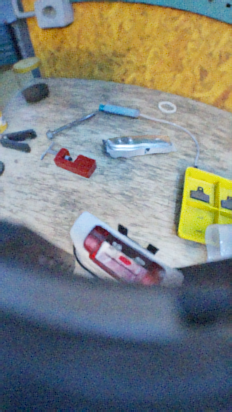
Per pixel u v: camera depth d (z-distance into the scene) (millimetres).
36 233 63
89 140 363
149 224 294
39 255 67
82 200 310
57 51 393
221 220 295
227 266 65
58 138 366
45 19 269
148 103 419
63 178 327
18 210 302
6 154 352
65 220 296
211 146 366
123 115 396
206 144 367
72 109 406
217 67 326
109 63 408
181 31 277
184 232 287
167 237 286
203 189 315
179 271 118
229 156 357
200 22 241
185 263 270
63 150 325
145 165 339
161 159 346
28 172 333
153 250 129
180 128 384
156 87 444
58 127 380
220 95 394
